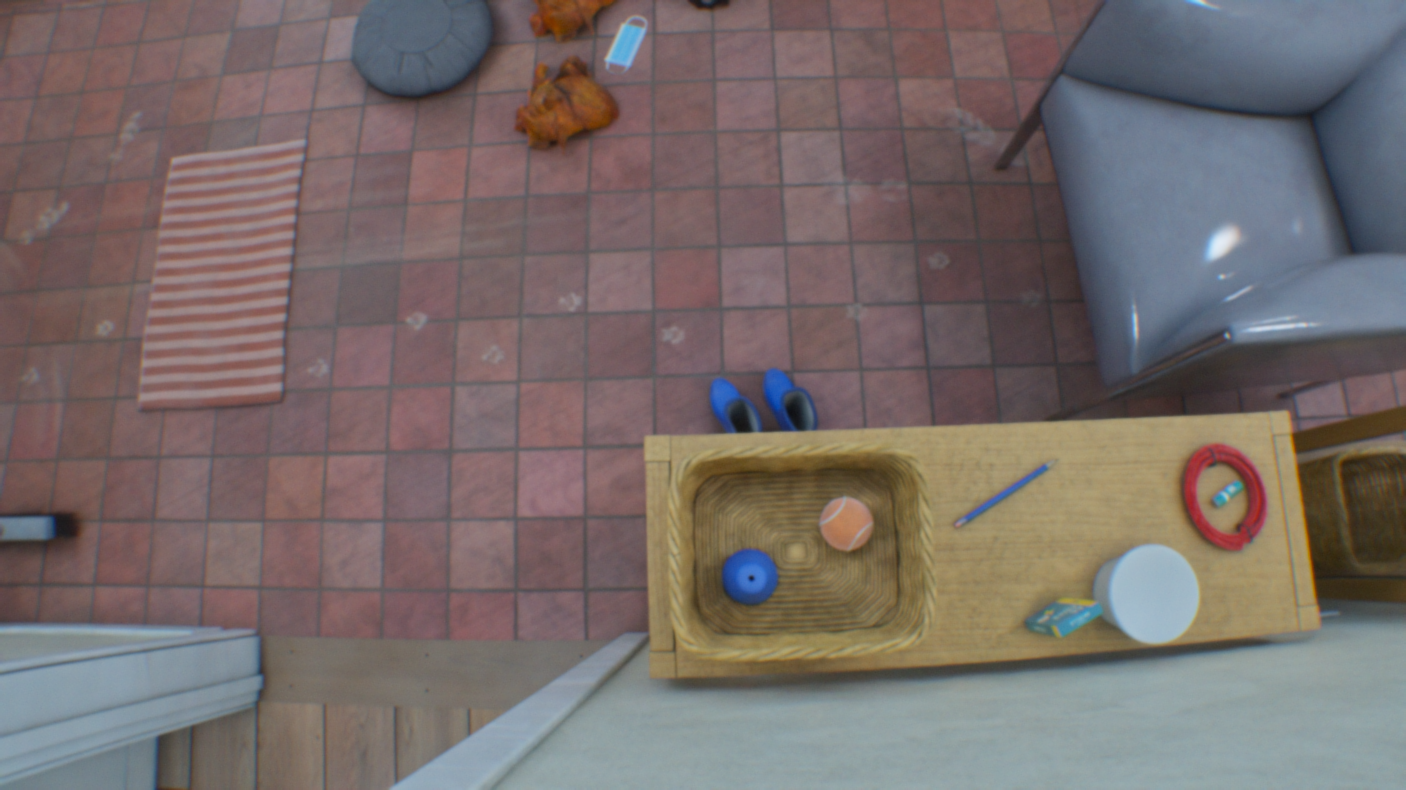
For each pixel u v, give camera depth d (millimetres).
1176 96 1379
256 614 1640
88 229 1855
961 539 979
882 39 1970
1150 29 1249
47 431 1733
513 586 1663
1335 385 1767
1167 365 1214
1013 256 1834
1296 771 458
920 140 1901
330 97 1936
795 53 1957
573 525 1692
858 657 947
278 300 1796
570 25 1925
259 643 1625
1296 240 1320
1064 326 1796
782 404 1535
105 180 1888
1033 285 1818
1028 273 1825
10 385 1758
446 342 1784
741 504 978
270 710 1593
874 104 1924
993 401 1755
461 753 580
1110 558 973
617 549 1681
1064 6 2004
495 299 1806
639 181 1874
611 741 686
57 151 1911
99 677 1146
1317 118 1385
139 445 1725
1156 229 1337
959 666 1056
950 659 946
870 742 651
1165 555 904
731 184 1872
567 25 1922
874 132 1906
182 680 1351
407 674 1616
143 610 1639
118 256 1837
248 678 1554
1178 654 988
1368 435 1211
